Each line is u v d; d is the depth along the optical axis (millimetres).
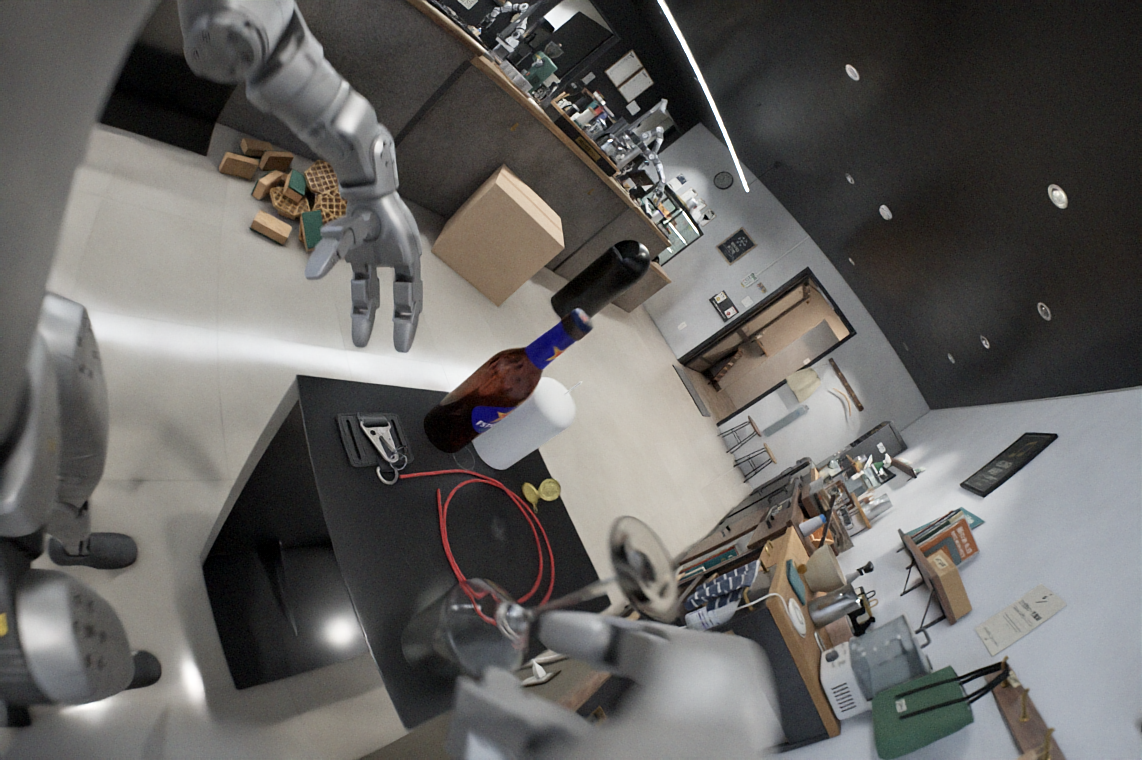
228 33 157
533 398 497
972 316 2003
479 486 505
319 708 662
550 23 4508
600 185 2962
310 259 327
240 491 471
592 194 3014
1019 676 412
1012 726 317
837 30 1421
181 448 743
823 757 626
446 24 1435
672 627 170
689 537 2685
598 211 3216
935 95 1151
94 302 657
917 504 1798
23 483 101
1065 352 1157
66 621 112
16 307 60
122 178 821
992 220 1309
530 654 402
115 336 689
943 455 2193
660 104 3769
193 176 1097
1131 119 317
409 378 1548
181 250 960
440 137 2061
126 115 872
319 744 603
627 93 4781
